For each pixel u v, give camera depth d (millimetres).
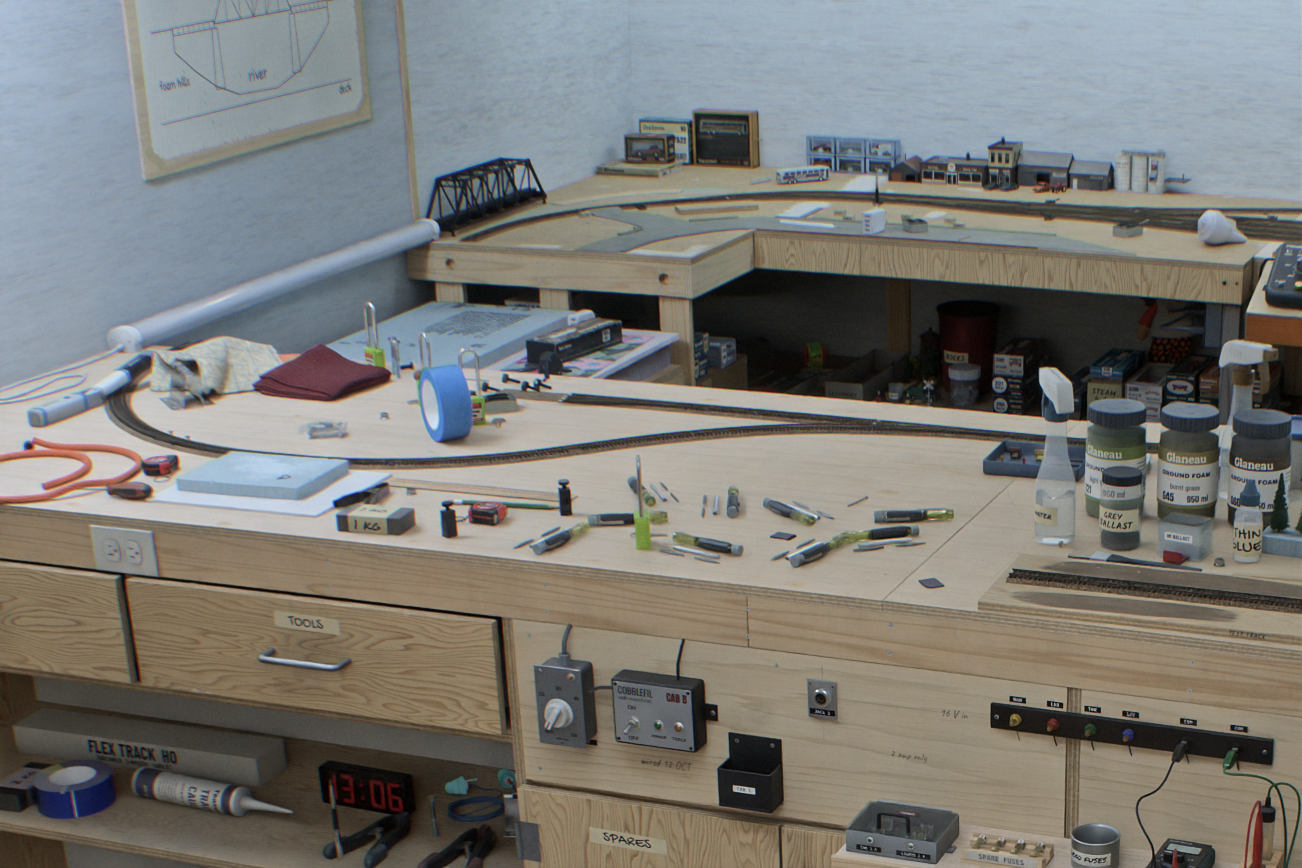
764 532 3187
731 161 5971
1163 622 2847
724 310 6235
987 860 2925
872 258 5131
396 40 4927
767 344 6095
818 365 5998
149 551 3263
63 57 3927
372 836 3540
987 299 5994
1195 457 3181
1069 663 2897
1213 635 2836
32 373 3992
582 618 3090
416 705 3218
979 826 3034
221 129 4386
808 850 3118
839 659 2996
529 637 3129
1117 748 2927
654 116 6030
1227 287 4913
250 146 4485
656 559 3081
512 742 3218
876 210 5131
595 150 5879
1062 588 2950
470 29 5203
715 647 3045
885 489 3373
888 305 6064
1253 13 5450
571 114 5727
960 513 3271
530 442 3597
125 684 3395
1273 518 3116
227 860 3485
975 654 2932
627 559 3081
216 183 4410
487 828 3537
